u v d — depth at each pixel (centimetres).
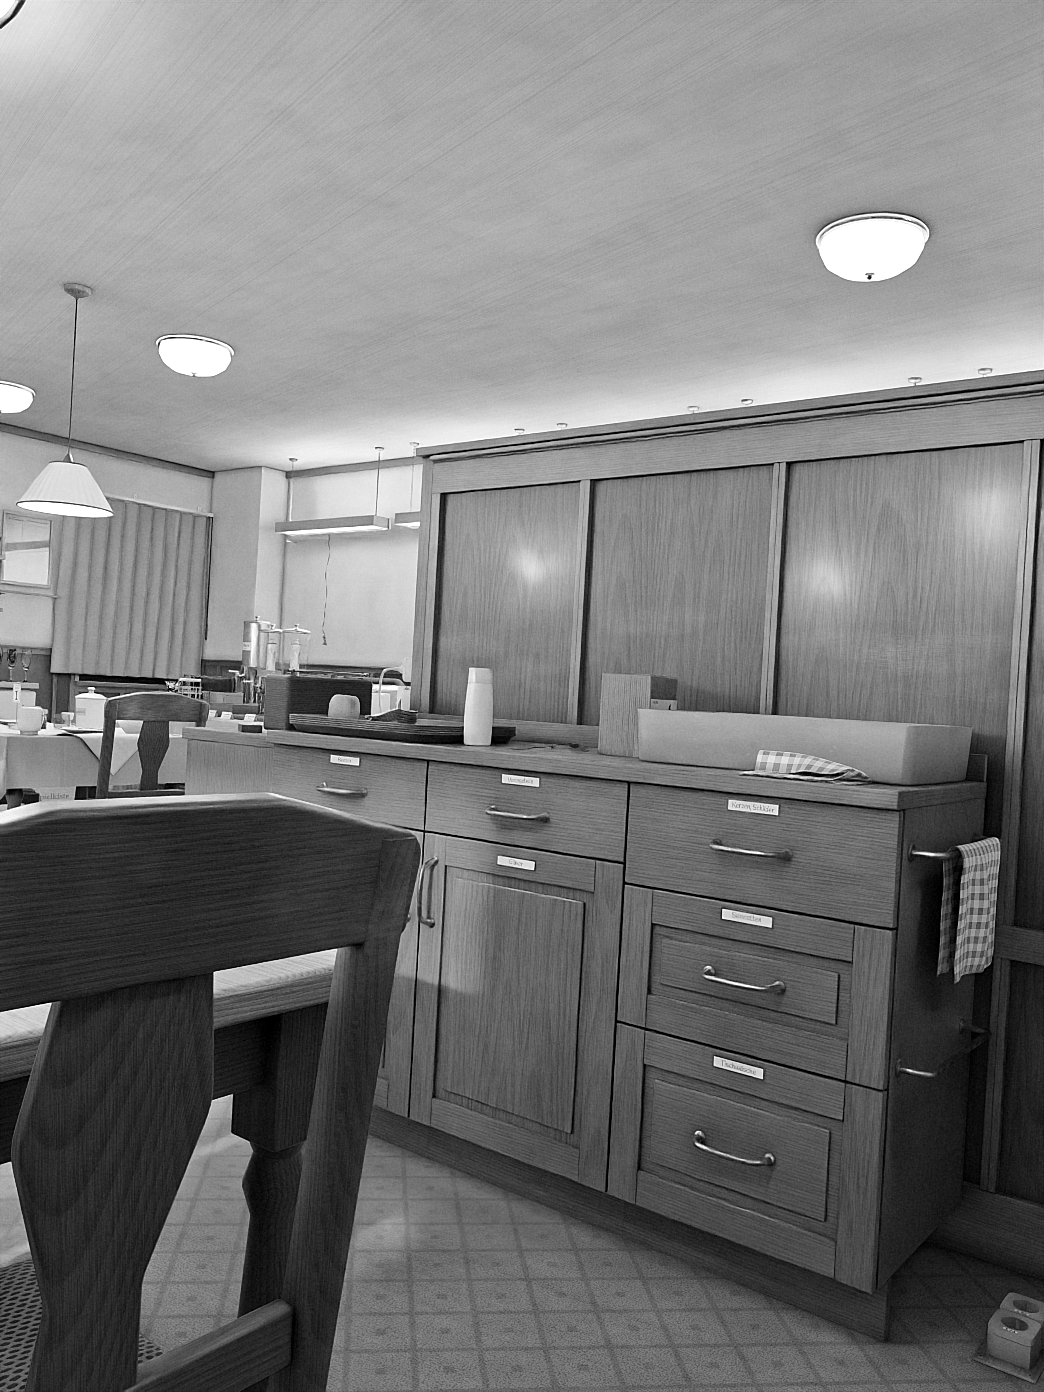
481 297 428.3
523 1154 214.1
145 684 784.5
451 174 327.6
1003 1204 204.1
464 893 225.3
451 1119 225.4
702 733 203.5
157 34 264.2
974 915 182.8
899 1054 176.6
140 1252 63.8
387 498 747.0
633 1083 199.5
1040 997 202.7
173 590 792.6
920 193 323.3
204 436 703.5
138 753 427.4
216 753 284.6
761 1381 165.6
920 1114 186.4
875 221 338.0
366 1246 199.1
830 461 229.8
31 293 452.2
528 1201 220.3
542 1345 171.7
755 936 185.9
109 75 283.5
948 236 351.1
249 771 276.4
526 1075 214.5
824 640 229.6
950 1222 209.7
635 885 201.4
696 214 345.3
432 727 235.9
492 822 221.0
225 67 276.8
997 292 394.9
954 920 187.7
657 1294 188.4
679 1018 194.2
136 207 363.0
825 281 393.5
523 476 276.9
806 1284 185.6
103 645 757.6
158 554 781.2
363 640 757.4
